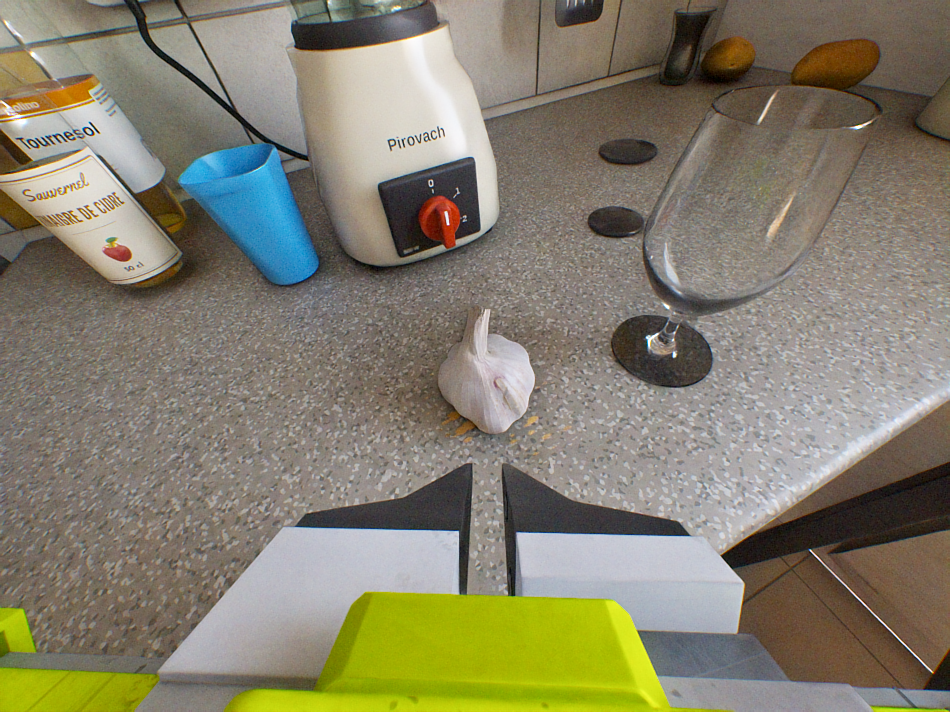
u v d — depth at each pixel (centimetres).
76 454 21.7
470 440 19.8
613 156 41.0
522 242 32.2
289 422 21.8
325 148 24.5
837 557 73.4
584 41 54.3
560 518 7.6
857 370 20.4
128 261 29.2
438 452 19.5
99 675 5.3
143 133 40.4
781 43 56.0
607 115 51.4
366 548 6.4
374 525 7.4
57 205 25.0
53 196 24.6
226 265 34.4
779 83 53.4
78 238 26.9
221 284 32.4
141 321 29.9
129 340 28.4
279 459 20.2
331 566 6.0
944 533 54.8
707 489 17.0
